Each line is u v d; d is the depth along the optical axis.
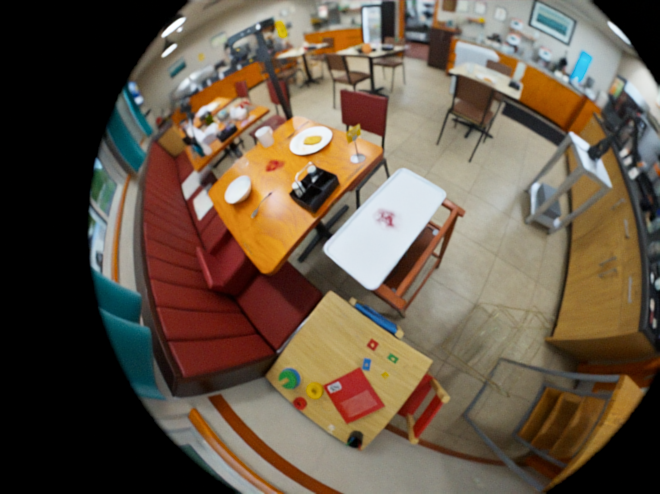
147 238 0.422
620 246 0.665
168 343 0.244
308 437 0.421
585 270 0.968
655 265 0.357
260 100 2.832
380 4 2.294
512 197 1.646
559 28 1.197
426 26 4.277
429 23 3.926
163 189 0.813
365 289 1.270
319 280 1.293
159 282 0.367
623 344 0.395
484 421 0.804
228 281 0.687
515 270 1.316
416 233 0.646
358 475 0.314
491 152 1.944
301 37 3.654
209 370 0.318
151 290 0.304
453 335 1.121
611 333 0.470
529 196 1.660
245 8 1.607
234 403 0.340
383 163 1.251
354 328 0.716
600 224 0.959
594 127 1.283
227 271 0.761
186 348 0.299
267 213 0.679
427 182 0.755
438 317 1.180
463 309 1.199
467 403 0.890
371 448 0.529
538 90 2.197
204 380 0.264
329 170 0.776
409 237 0.657
